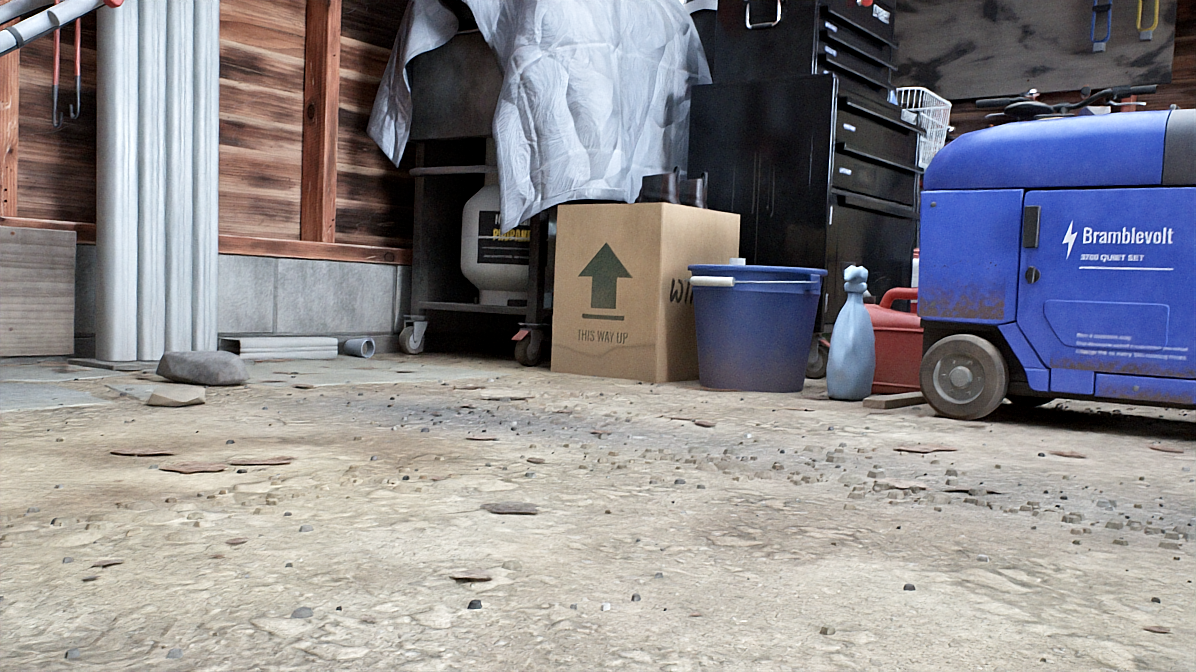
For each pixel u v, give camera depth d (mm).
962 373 1885
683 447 1432
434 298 3074
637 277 2453
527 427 1571
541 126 2635
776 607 693
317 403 1751
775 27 2818
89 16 2411
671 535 880
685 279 2382
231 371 1942
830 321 2728
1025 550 883
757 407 1953
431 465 1179
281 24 2813
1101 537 954
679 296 2479
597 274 2523
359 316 2964
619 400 1994
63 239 2274
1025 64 4970
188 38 2319
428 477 1096
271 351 2584
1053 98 5010
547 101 2633
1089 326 1771
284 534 831
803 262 2706
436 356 2993
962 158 1892
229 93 2704
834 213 2708
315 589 688
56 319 2272
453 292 3134
